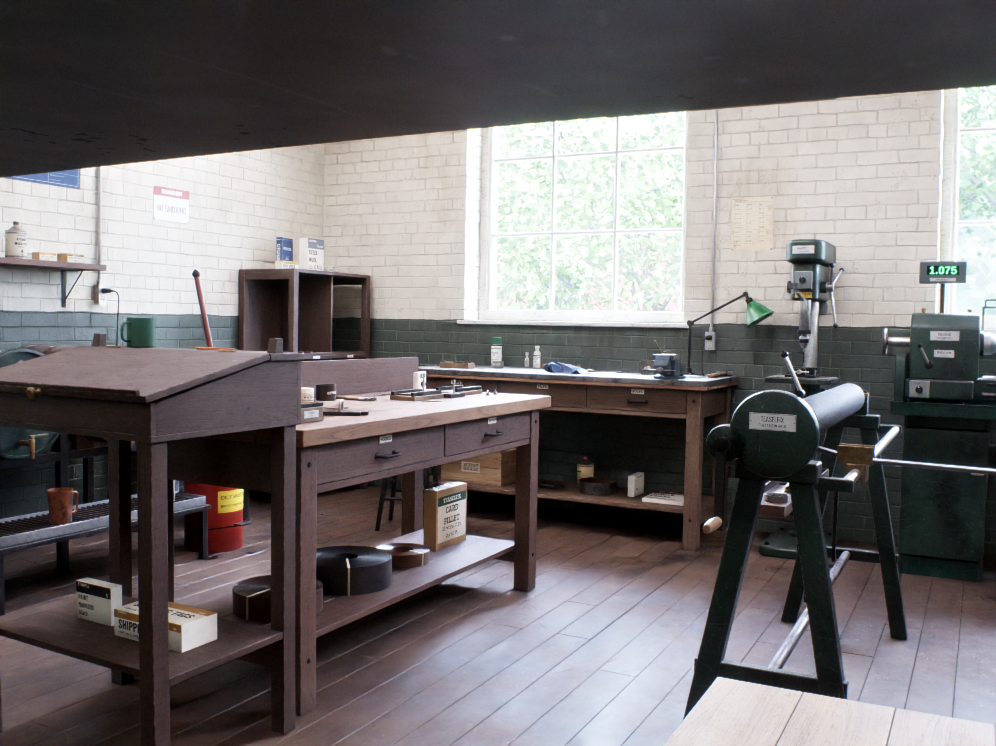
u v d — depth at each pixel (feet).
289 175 21.230
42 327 15.748
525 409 12.850
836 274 16.973
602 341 19.154
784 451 7.222
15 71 0.786
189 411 7.372
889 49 0.684
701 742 4.534
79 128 1.026
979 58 0.697
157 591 7.180
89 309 16.588
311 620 9.091
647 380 16.268
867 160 16.648
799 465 7.172
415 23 0.654
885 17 0.614
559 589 13.637
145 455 7.115
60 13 0.634
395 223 21.414
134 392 6.973
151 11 0.631
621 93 0.841
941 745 4.492
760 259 17.608
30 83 0.827
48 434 13.182
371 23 0.655
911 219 16.340
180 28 0.669
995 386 14.177
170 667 7.561
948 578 14.433
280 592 8.535
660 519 18.699
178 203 18.327
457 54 0.729
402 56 0.737
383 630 11.646
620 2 0.603
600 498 17.392
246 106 0.916
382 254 21.608
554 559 15.404
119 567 9.547
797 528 7.400
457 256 20.680
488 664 10.540
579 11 0.622
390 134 1.045
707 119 17.984
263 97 0.878
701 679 7.805
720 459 7.367
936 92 16.065
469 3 0.611
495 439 12.421
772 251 17.498
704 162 18.042
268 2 0.613
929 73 0.743
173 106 0.918
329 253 22.319
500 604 12.847
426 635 11.492
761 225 17.567
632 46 0.698
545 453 19.838
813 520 7.340
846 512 17.023
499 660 10.675
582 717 9.124
